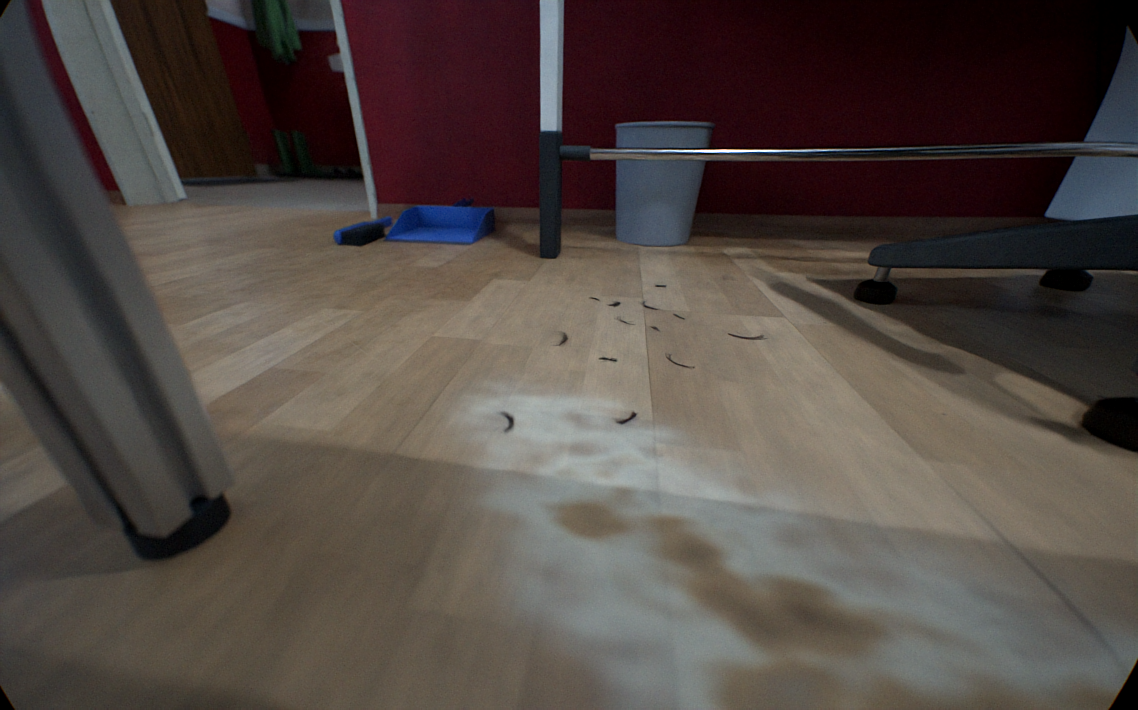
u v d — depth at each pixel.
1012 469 0.303
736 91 1.078
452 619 0.200
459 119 1.212
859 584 0.220
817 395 0.390
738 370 0.433
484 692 0.174
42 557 0.232
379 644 0.190
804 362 0.451
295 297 0.632
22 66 0.156
